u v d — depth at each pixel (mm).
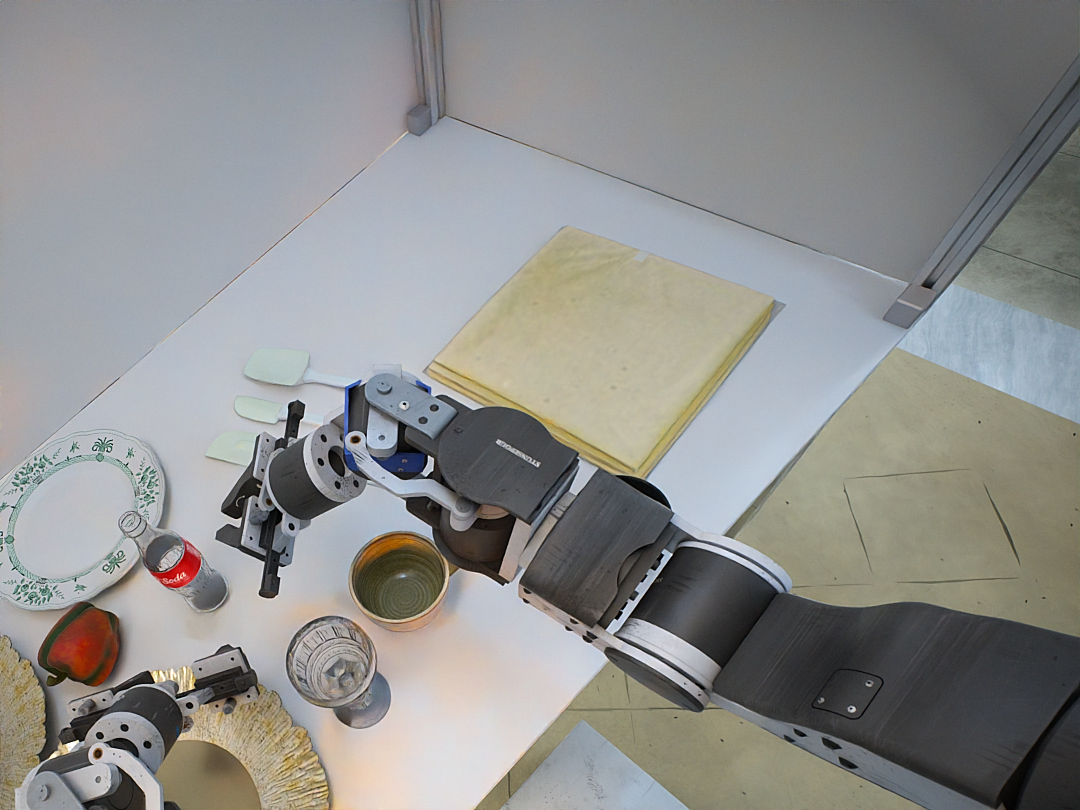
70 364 816
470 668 598
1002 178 528
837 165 632
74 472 808
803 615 288
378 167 941
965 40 508
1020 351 1412
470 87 888
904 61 543
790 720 261
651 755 1244
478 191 869
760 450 622
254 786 592
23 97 612
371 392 358
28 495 801
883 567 1290
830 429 1437
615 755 828
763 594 301
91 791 344
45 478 807
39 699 657
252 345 845
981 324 1459
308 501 432
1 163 632
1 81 593
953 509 1306
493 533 359
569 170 846
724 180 723
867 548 1312
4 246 680
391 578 646
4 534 778
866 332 649
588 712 1304
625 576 322
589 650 580
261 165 828
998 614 1209
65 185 684
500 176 872
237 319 873
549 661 584
